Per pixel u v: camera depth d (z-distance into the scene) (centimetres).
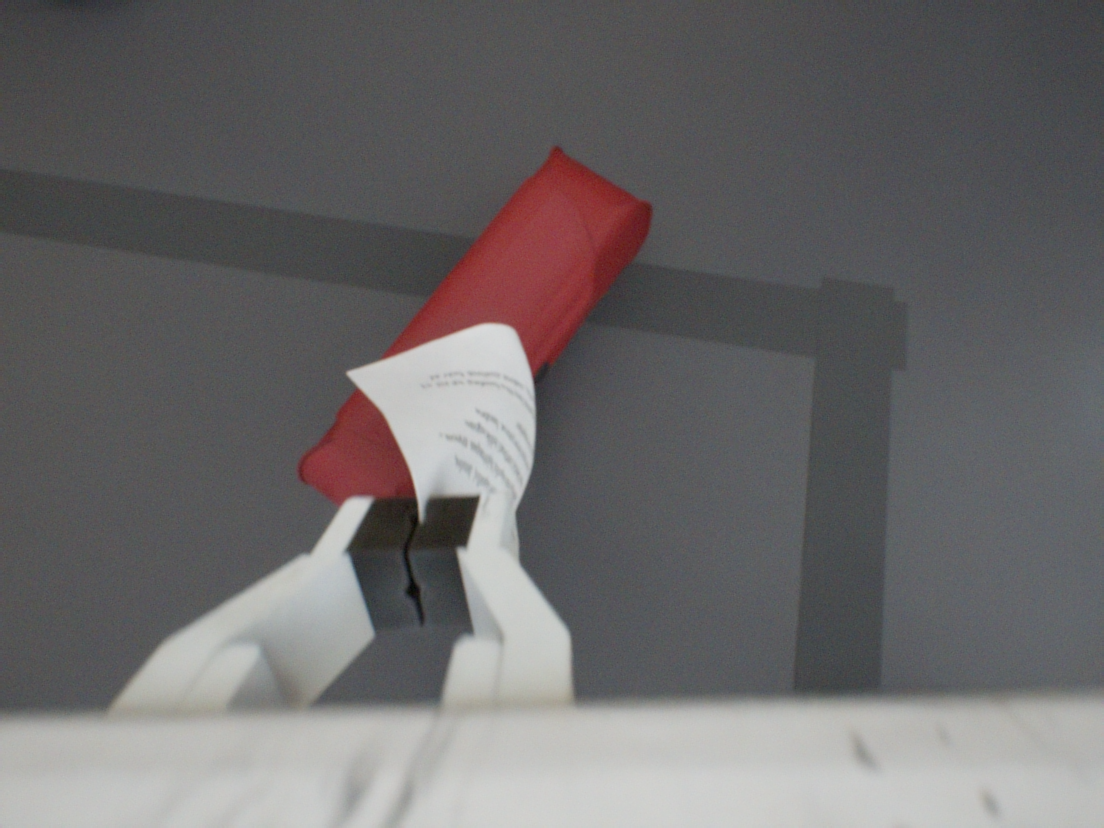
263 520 22.4
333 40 27.5
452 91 26.8
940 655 21.0
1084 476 22.4
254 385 23.6
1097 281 24.2
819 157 25.8
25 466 22.9
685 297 24.3
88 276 24.8
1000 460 22.6
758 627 21.2
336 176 25.8
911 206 25.1
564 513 22.3
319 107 26.7
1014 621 21.2
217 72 27.2
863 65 26.9
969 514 22.1
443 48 27.3
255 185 25.8
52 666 21.2
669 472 22.6
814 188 25.4
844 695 20.7
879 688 20.7
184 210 25.5
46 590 21.8
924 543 21.9
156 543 22.2
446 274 24.6
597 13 27.7
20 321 24.4
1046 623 21.2
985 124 26.0
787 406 23.2
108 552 22.1
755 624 21.3
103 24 27.9
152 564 22.0
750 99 26.5
